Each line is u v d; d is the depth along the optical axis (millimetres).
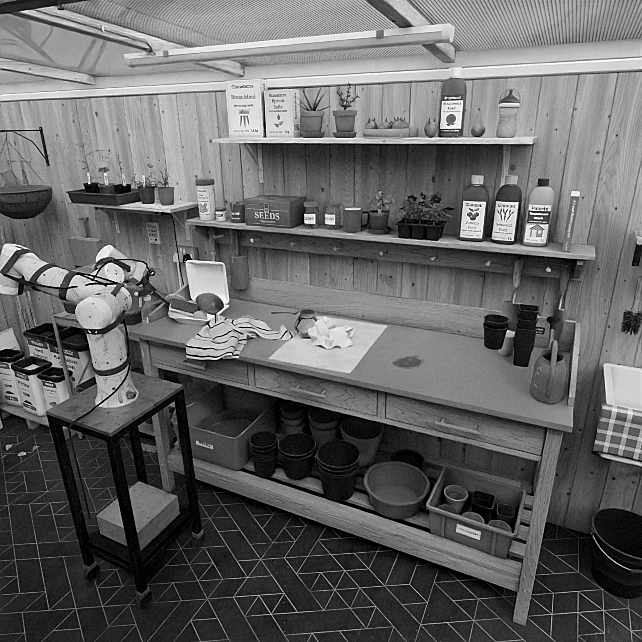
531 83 1858
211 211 2560
